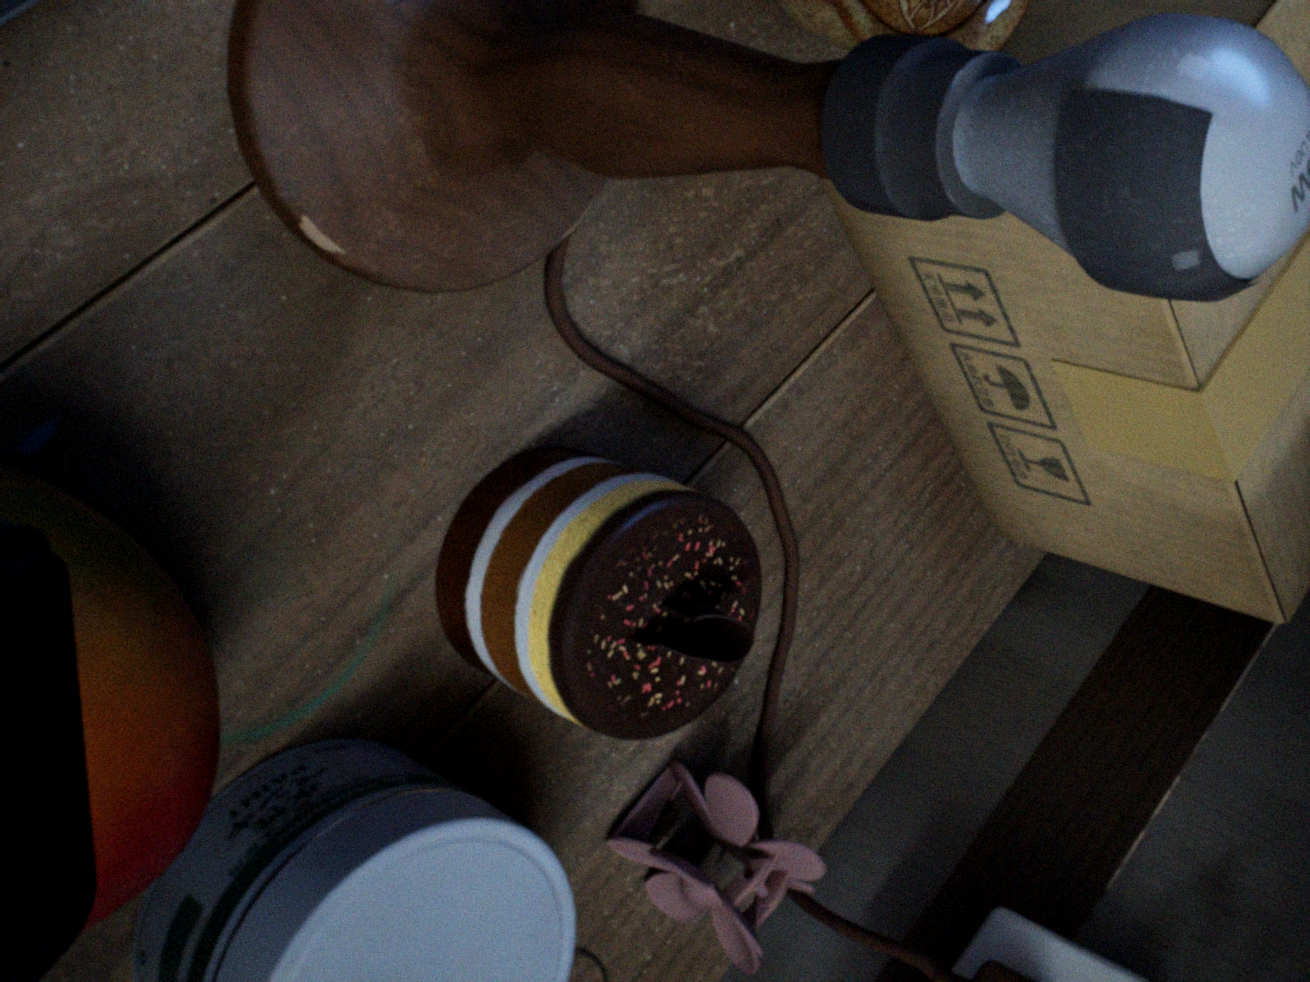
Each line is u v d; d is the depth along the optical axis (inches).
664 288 23.98
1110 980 23.84
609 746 24.47
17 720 3.79
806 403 26.59
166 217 18.32
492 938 19.58
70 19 17.25
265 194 18.84
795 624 27.18
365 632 21.04
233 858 18.81
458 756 22.42
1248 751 27.40
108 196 17.81
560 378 22.79
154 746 15.33
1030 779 28.39
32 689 3.82
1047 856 27.03
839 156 14.74
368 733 21.30
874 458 28.07
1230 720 28.02
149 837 15.52
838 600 27.91
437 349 21.23
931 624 29.96
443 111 19.00
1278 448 25.84
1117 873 26.36
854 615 28.28
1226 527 25.90
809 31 23.28
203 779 16.25
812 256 26.21
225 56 18.55
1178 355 23.46
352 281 20.17
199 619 19.32
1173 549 27.41
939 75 14.21
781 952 27.32
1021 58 25.48
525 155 20.44
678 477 24.73
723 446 25.44
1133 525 27.66
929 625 29.92
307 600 20.35
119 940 19.16
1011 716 29.70
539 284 22.29
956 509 30.02
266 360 19.48
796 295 26.07
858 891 27.78
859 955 26.77
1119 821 27.10
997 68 14.48
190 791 16.00
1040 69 13.46
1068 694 29.66
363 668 21.10
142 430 18.48
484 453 22.02
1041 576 32.26
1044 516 29.31
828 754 28.31
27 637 3.77
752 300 25.35
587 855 24.46
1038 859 27.04
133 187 17.99
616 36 17.18
